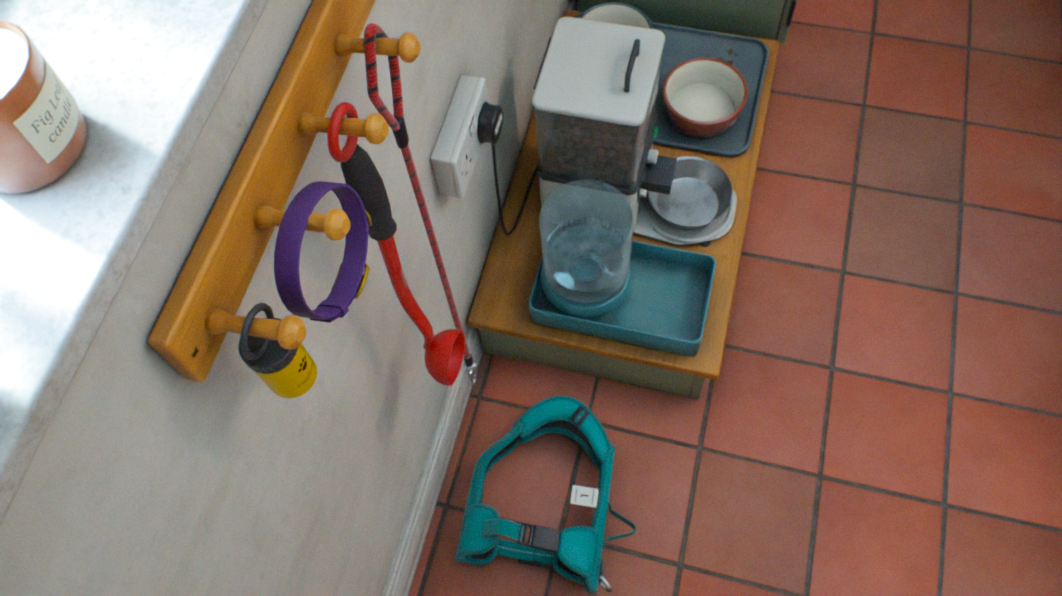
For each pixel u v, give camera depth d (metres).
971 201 1.746
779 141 1.837
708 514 1.498
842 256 1.707
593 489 1.455
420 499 1.447
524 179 1.672
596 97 1.335
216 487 0.778
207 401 0.732
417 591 1.467
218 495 0.784
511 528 1.372
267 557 0.917
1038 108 1.839
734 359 1.622
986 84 1.873
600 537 1.425
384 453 1.239
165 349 0.629
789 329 1.644
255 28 0.691
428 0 1.054
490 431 1.585
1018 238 1.704
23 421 0.475
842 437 1.546
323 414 0.986
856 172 1.794
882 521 1.478
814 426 1.557
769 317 1.657
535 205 1.644
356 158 0.772
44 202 0.538
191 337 0.652
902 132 1.830
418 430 1.390
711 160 1.668
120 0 0.613
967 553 1.447
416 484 1.446
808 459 1.531
